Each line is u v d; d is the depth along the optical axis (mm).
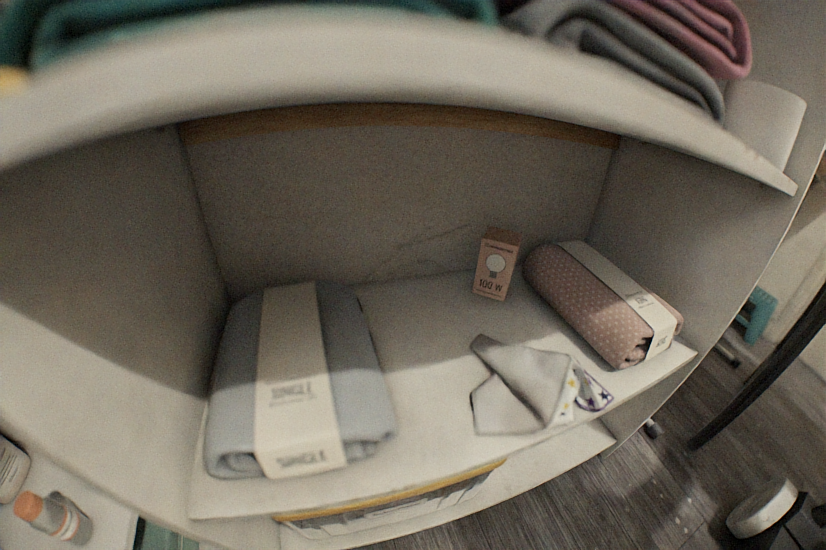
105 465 131
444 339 429
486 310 488
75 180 136
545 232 602
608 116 89
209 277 396
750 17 175
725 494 465
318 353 326
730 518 391
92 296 154
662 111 92
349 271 526
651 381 350
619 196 529
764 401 676
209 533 227
